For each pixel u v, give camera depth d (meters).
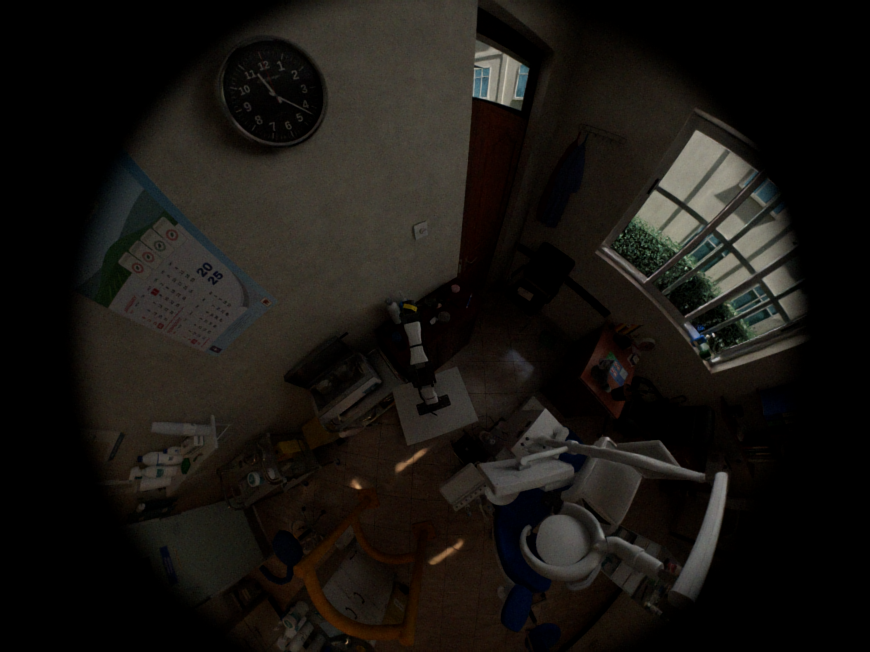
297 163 0.266
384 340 1.070
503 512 0.742
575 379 1.175
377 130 0.315
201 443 0.390
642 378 1.103
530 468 0.551
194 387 0.363
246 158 0.172
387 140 0.357
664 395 1.004
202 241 0.208
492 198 0.992
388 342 1.063
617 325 1.167
